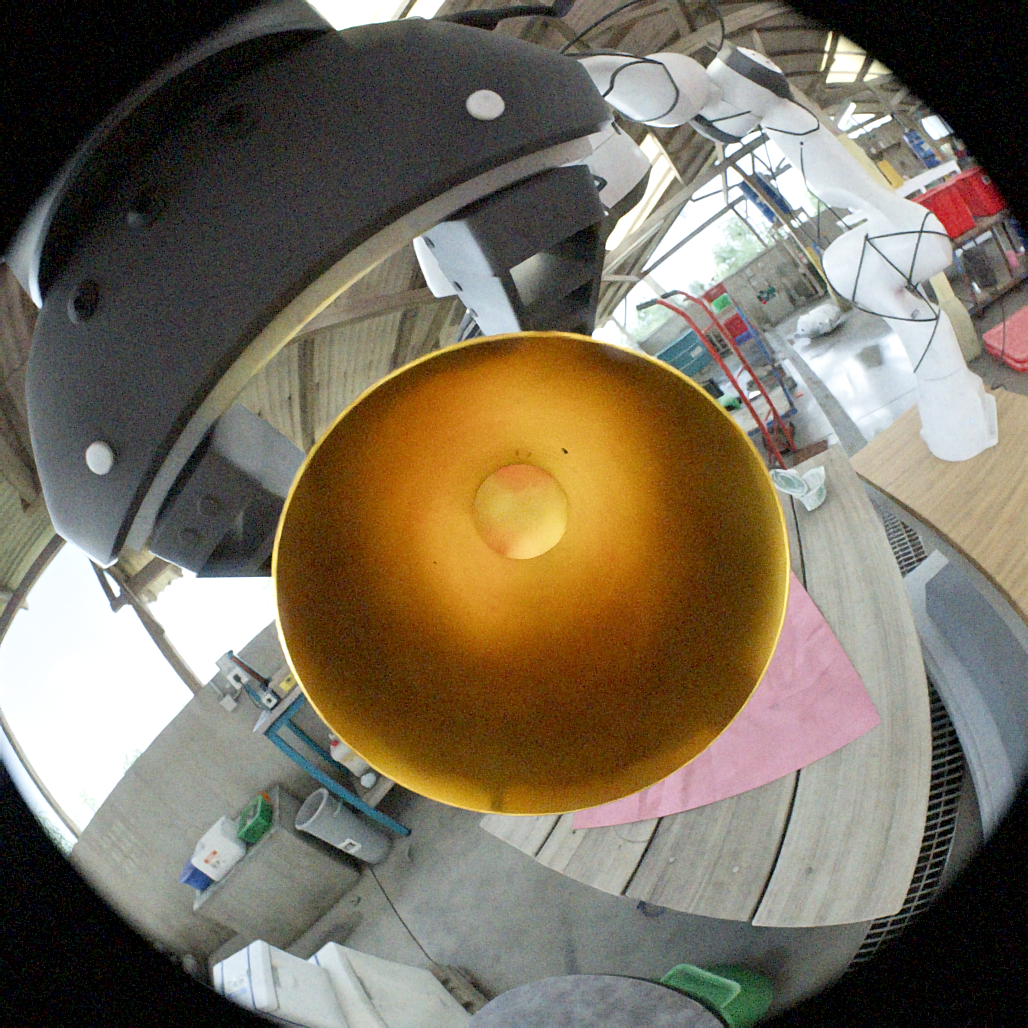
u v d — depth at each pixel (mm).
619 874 182
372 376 2449
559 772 51
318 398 2108
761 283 4591
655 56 132
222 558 58
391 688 57
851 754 138
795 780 161
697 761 247
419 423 54
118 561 1112
